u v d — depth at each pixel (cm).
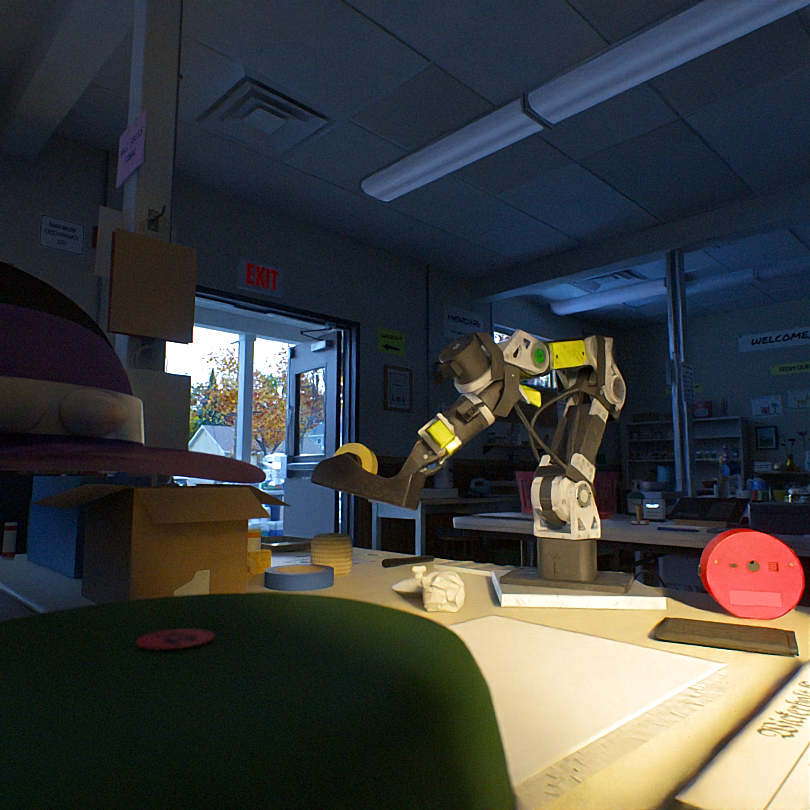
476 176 374.5
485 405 82.9
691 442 427.4
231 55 268.4
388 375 486.9
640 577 382.4
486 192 396.9
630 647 56.1
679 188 389.7
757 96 295.4
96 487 83.1
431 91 292.1
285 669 13.6
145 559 76.9
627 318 709.2
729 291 605.2
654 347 736.9
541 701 42.6
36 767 9.1
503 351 82.4
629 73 264.8
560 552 89.5
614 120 315.4
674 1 236.4
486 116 307.6
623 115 311.0
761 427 644.9
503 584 89.8
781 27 250.0
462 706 12.9
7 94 291.5
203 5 239.0
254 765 9.5
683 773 36.4
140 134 166.8
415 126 321.2
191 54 266.7
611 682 46.5
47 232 322.0
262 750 9.8
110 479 108.5
